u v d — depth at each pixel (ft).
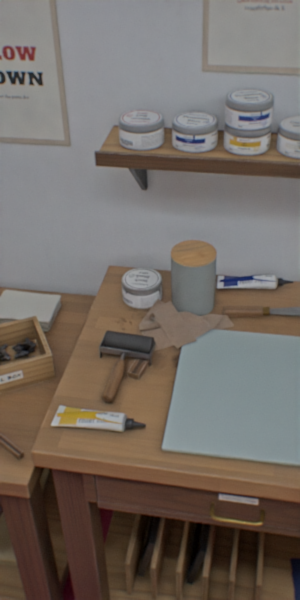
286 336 4.645
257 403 4.144
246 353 4.515
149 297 4.935
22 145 5.046
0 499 4.463
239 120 4.200
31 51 4.581
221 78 4.467
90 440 3.984
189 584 5.527
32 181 5.218
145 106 4.682
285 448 3.855
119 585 5.536
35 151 5.056
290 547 5.773
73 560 4.745
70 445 3.957
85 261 5.585
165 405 4.196
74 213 5.322
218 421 4.034
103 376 4.420
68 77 4.661
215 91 4.526
